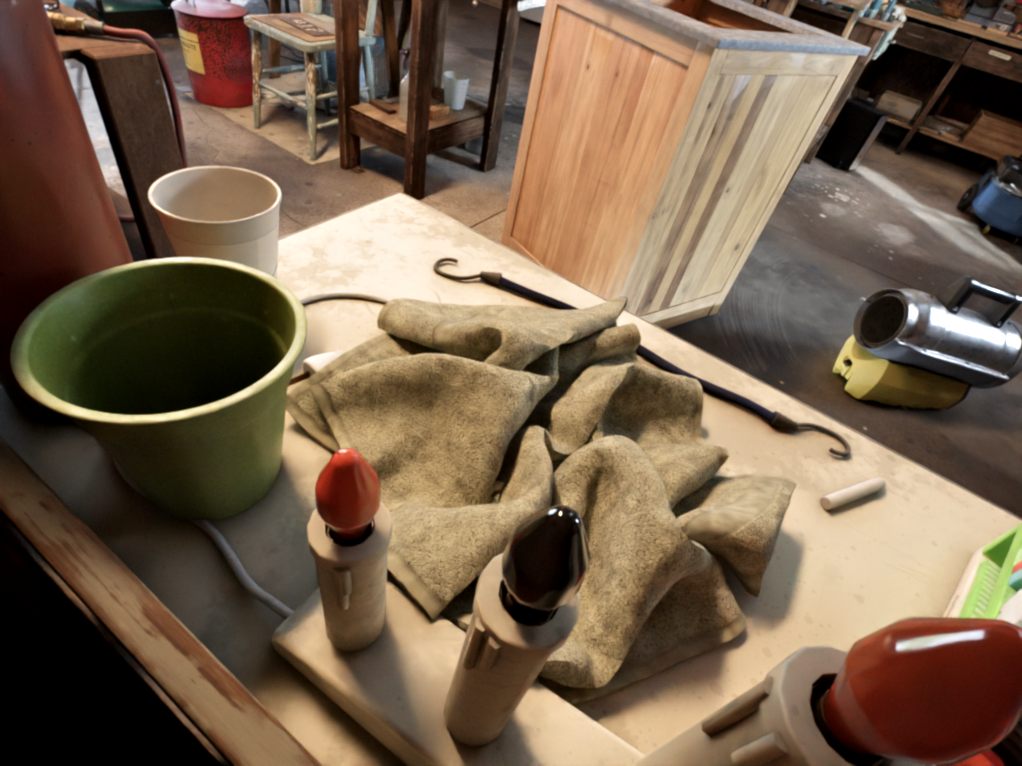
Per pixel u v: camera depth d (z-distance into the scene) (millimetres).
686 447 380
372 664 240
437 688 234
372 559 189
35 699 326
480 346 390
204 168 394
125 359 287
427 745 217
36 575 282
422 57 1887
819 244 2691
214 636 265
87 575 218
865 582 354
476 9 5147
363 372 355
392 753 244
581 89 1505
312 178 2259
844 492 394
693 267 1740
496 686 166
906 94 4444
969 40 3601
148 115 836
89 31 782
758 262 2433
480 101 3305
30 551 977
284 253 497
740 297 2184
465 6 5156
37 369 228
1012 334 1684
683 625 306
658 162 1357
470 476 330
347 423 352
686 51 1210
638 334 442
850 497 394
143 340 292
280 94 2306
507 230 1983
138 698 415
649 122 1353
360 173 2365
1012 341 1677
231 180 405
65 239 266
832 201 3157
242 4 3905
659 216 1450
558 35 1518
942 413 1870
